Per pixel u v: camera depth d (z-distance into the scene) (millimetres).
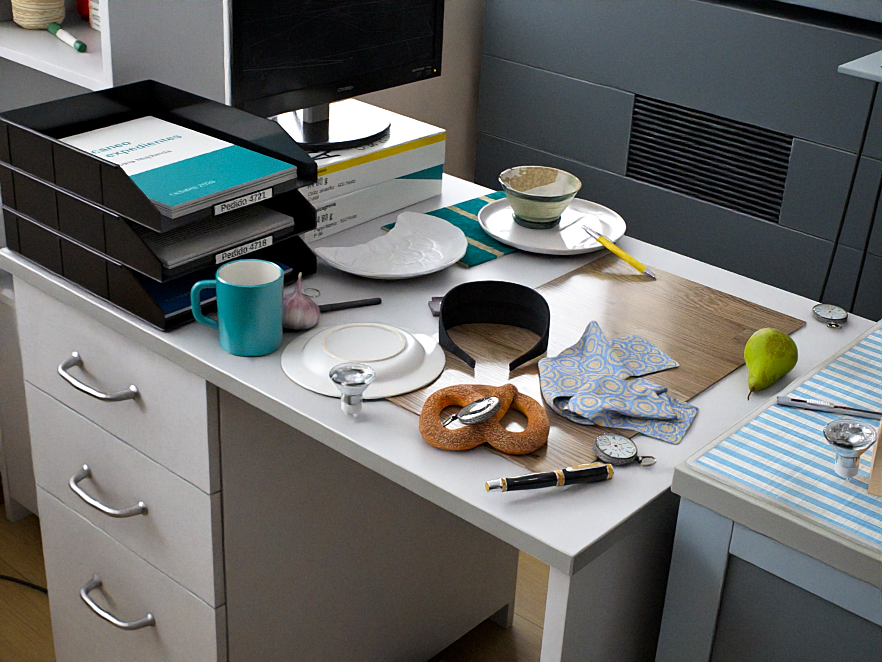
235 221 1690
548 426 1383
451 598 2156
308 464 1751
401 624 2064
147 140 1751
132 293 1587
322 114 1954
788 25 2667
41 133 1618
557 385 1474
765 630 1261
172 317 1597
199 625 1746
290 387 1468
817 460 1276
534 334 1610
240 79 1748
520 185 1934
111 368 1691
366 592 1959
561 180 1929
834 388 1412
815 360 1589
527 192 1939
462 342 1581
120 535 1816
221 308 1513
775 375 1507
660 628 1346
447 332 1604
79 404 1778
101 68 1950
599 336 1551
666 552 1396
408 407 1434
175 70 1944
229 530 1673
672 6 2834
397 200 1964
